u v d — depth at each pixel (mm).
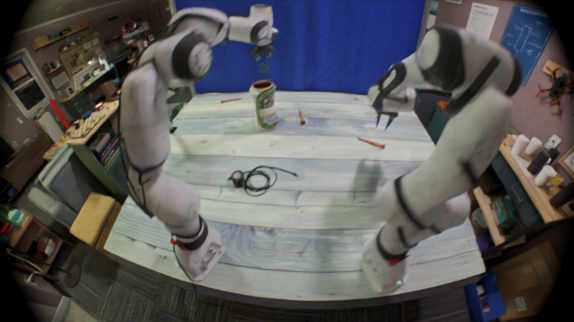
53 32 1899
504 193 1054
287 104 1324
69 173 1057
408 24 968
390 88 502
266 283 584
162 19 4814
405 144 1023
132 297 1016
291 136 1094
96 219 1056
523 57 764
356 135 1085
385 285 523
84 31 2628
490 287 827
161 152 374
